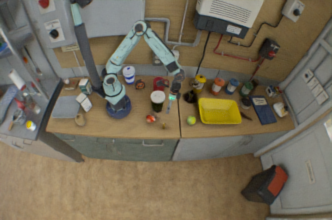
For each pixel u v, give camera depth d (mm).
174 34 771
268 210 1343
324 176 751
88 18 471
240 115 926
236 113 950
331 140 758
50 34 419
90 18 475
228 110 1002
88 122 734
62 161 1186
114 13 497
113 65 546
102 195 1145
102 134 720
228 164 1668
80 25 359
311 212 746
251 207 1361
